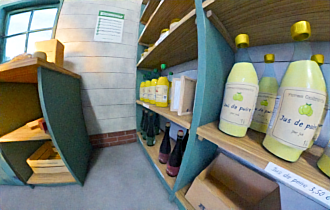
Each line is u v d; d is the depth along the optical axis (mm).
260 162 79
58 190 284
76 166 412
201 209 209
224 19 135
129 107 947
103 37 592
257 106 166
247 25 115
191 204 261
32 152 288
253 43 171
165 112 377
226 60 235
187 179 341
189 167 292
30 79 244
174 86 370
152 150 690
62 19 313
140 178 578
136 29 706
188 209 241
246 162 263
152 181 558
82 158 535
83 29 466
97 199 346
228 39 198
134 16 634
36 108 391
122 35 670
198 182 235
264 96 141
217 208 150
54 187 287
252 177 203
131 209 334
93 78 681
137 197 419
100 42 599
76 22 401
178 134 380
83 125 691
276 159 61
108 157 764
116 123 920
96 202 325
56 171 344
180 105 325
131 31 693
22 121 242
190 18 173
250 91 116
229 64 255
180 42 332
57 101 321
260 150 94
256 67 207
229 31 176
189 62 565
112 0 451
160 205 373
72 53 503
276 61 128
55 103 303
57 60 340
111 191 430
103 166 638
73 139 465
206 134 197
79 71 593
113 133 930
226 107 169
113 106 857
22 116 245
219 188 310
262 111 150
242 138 147
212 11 122
